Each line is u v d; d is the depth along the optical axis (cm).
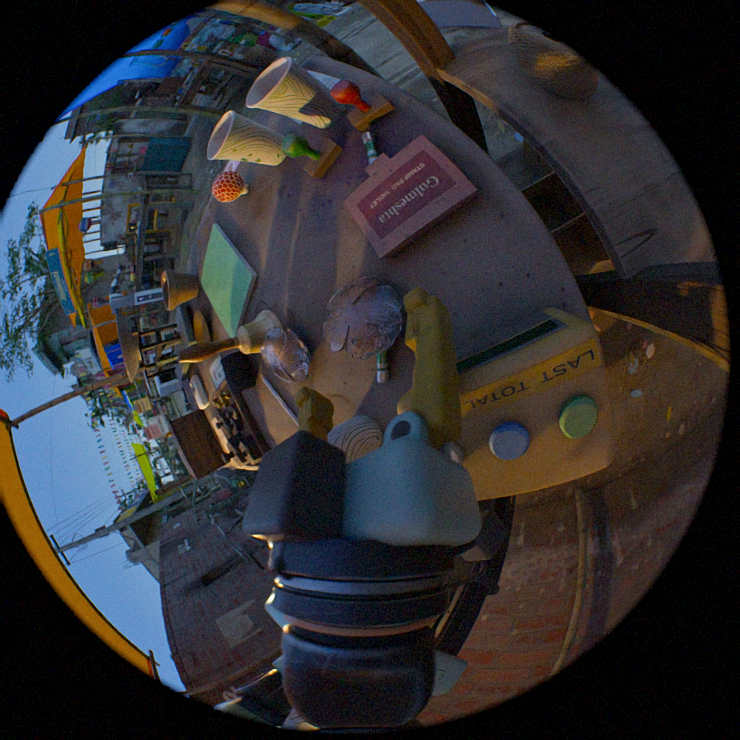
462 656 24.0
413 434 7.8
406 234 18.6
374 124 17.3
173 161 238.2
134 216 280.4
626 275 7.8
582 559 31.8
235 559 152.5
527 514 84.7
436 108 63.3
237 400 49.9
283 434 44.1
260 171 29.4
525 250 14.3
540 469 8.9
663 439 30.3
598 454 6.5
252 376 41.9
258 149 21.4
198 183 220.6
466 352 16.4
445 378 9.1
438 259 19.2
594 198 7.6
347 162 20.9
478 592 20.5
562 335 7.5
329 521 5.6
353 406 30.3
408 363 24.0
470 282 18.1
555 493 77.8
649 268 5.5
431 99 61.7
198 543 196.3
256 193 31.2
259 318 35.0
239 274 37.3
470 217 16.2
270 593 99.9
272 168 27.7
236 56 63.4
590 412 6.4
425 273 20.3
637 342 43.8
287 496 5.4
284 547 5.3
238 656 34.7
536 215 12.7
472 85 8.5
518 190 12.8
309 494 5.8
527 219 13.3
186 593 93.0
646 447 39.4
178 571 129.3
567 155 7.4
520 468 9.6
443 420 7.7
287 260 30.6
